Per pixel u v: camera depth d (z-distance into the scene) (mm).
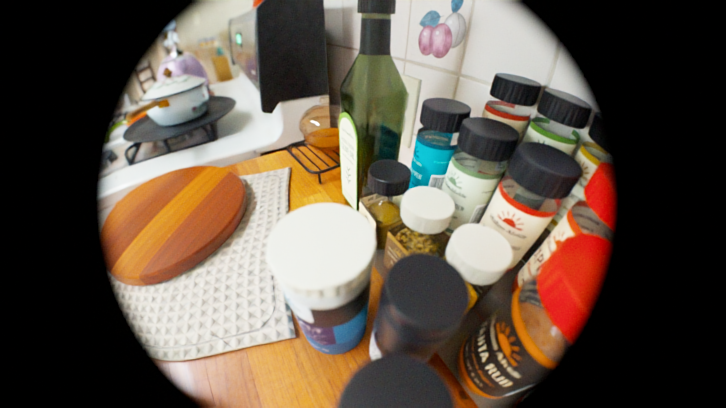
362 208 247
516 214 151
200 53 3067
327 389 177
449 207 174
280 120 461
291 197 368
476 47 235
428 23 276
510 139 154
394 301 101
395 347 117
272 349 200
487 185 180
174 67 653
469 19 229
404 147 416
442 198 182
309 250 127
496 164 220
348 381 77
